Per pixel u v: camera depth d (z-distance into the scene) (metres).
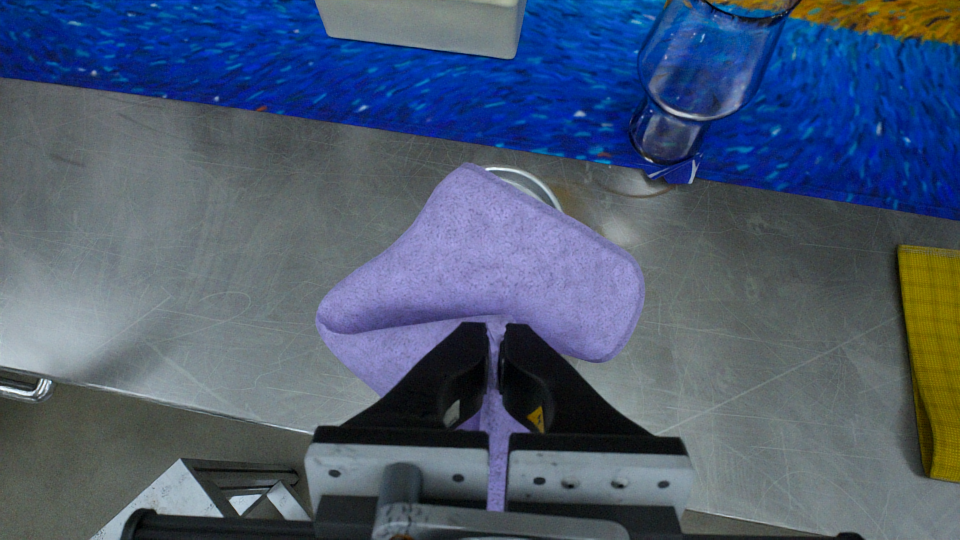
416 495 0.129
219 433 1.259
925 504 0.354
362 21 0.453
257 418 0.383
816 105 0.450
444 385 0.173
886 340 0.388
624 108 0.453
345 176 0.441
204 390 0.390
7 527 1.205
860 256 0.409
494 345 0.196
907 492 0.357
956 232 0.413
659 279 0.407
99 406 1.285
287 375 0.392
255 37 0.486
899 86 0.454
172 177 0.445
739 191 0.428
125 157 0.452
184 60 0.480
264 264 0.419
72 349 0.402
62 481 1.233
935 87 0.452
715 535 0.140
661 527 0.135
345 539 0.137
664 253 0.413
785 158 0.435
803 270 0.406
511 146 0.444
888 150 0.435
